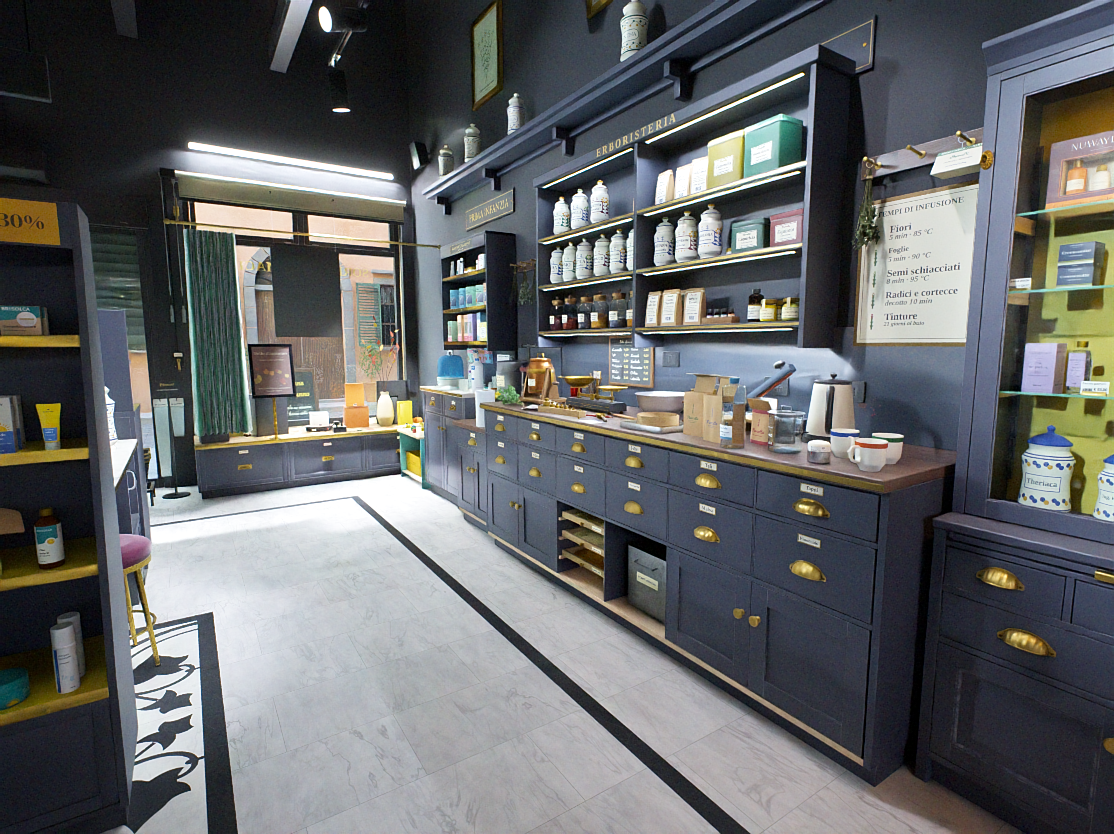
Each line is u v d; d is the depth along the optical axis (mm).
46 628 1610
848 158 2085
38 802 1370
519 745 1782
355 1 5428
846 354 2123
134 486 2823
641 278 2804
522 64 3919
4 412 1362
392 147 5748
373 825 1487
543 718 1910
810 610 1683
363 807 1545
